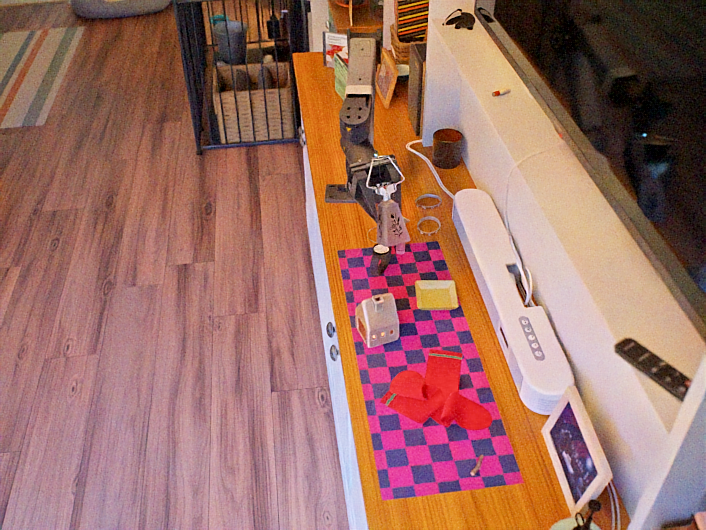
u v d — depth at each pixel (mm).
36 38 4691
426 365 1414
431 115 1991
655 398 867
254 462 2132
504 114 1421
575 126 1200
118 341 2531
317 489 2056
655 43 922
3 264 2879
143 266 2847
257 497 2041
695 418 767
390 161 1484
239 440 2194
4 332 2578
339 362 1789
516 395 1351
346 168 1781
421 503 1182
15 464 2141
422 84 1980
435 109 1981
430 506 1177
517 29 1430
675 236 921
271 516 1993
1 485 2085
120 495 2054
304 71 2454
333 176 1944
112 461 2144
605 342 1189
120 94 4018
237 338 2529
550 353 1338
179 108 3867
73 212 3145
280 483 2075
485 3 1619
